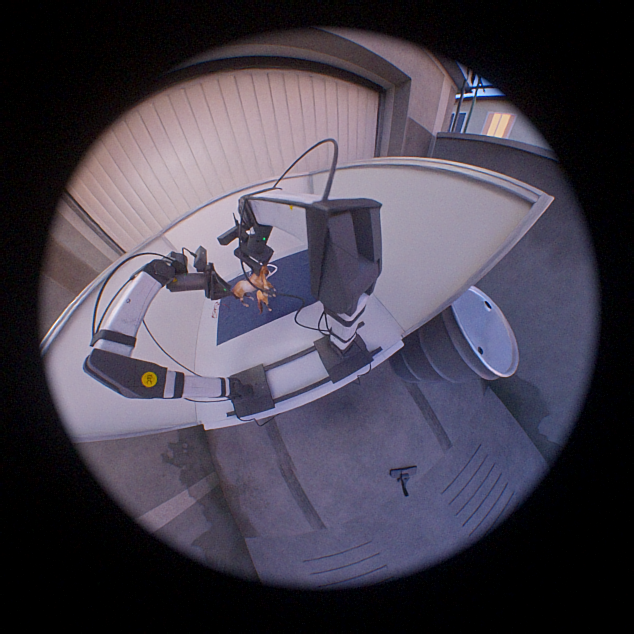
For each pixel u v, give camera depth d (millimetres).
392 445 598
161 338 315
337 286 111
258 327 574
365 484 420
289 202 68
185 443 408
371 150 526
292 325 568
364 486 409
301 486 446
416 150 398
